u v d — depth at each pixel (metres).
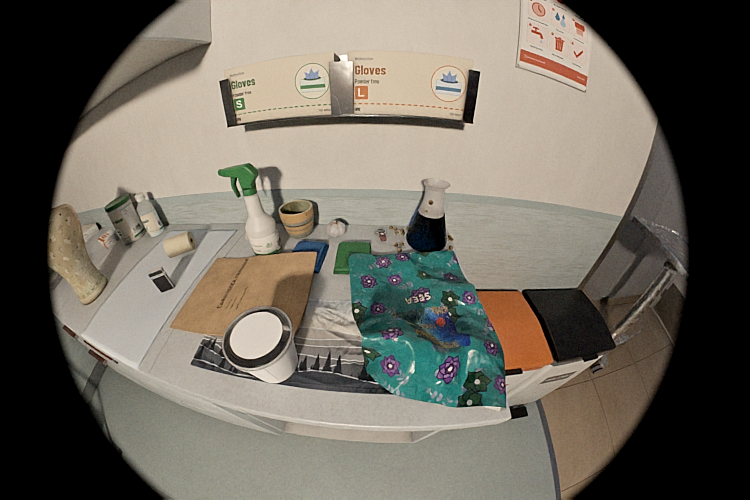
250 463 0.724
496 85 0.377
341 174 0.542
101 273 0.406
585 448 0.633
